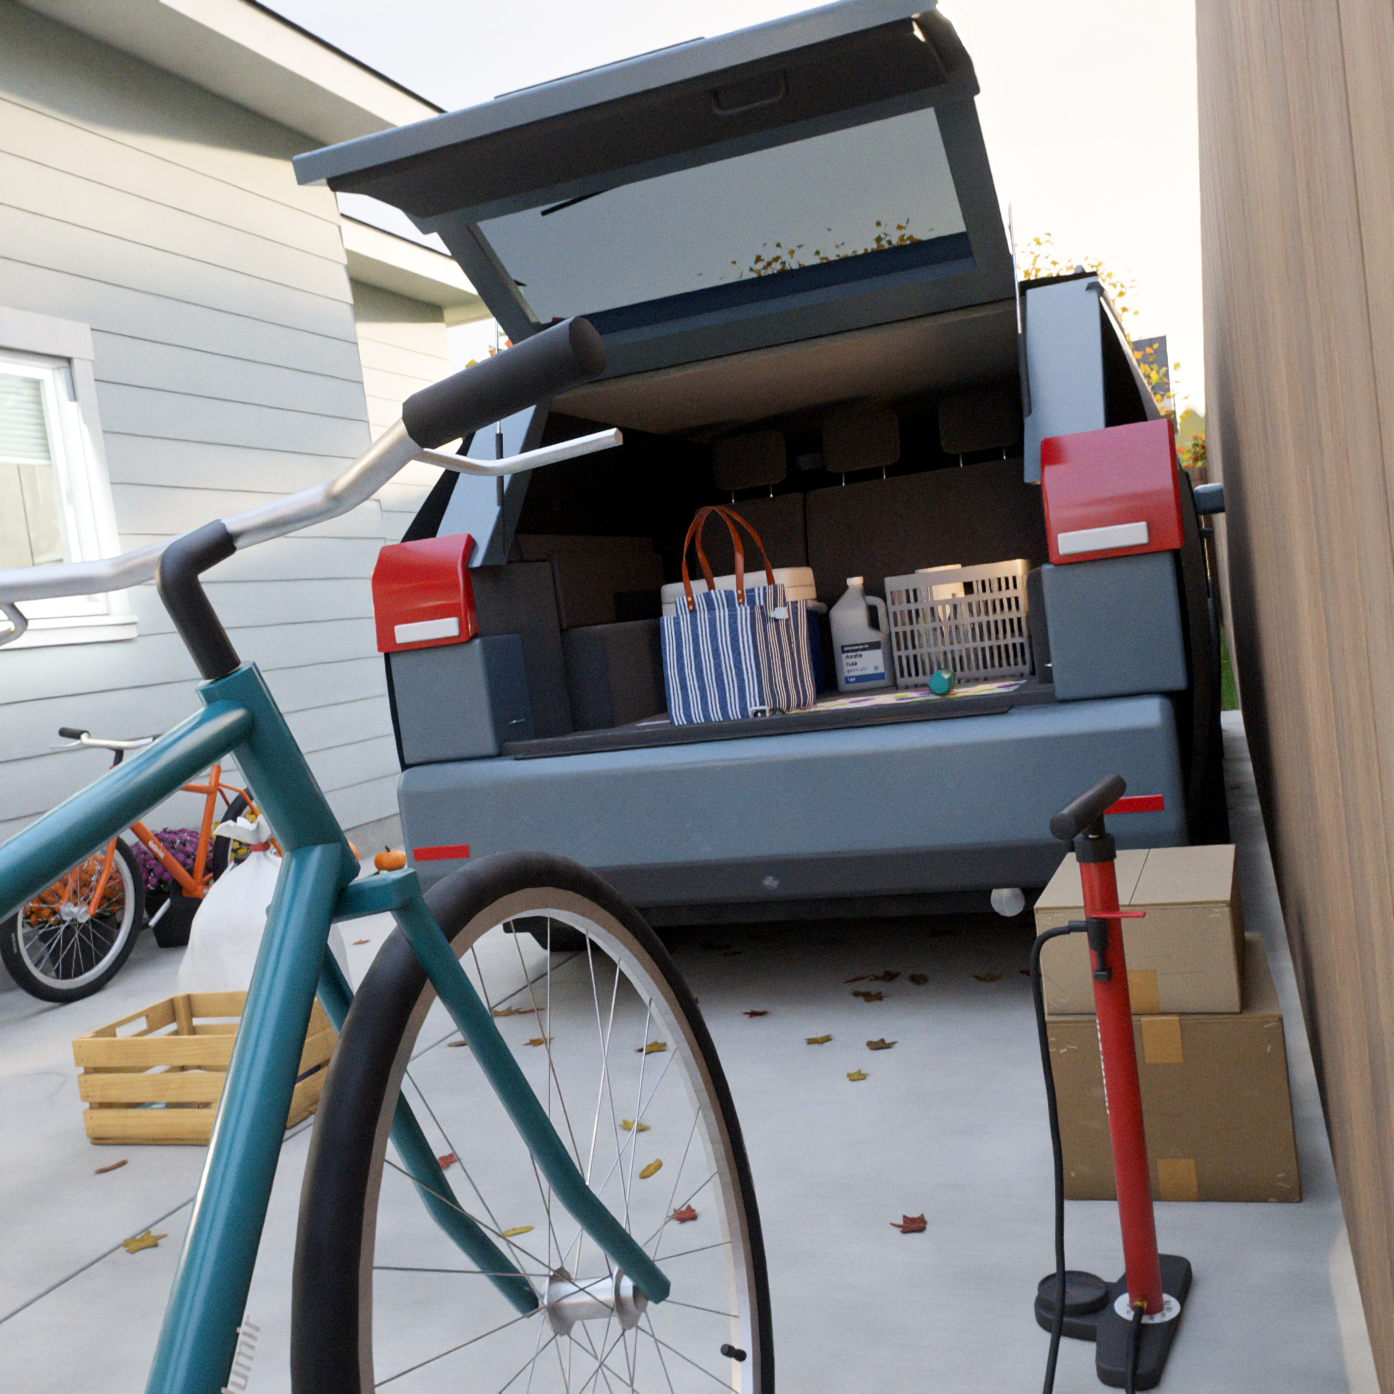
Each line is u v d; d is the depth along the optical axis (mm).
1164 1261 1631
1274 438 1376
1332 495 828
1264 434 1567
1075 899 1884
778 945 3487
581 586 3517
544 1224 2010
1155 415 2672
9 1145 2689
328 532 5940
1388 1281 1054
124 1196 2338
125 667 4763
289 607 5641
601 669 3397
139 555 870
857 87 2430
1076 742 2498
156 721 4874
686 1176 2116
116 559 877
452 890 983
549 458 787
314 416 5938
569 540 3536
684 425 4187
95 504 4695
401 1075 877
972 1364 1507
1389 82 467
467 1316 1763
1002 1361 1506
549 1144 933
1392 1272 1005
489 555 3052
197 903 4530
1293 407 1071
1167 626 2519
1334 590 883
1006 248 2856
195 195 5352
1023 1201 1884
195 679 5087
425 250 8499
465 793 2944
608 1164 2204
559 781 2864
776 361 3301
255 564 5467
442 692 3053
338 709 5888
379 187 2597
